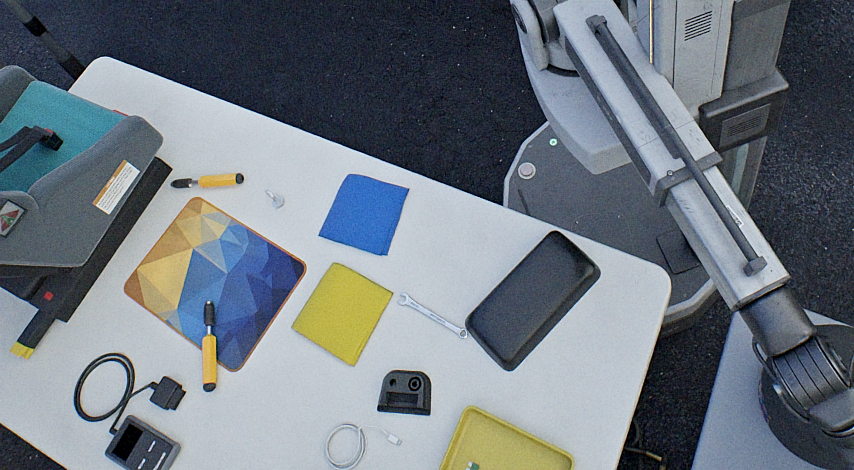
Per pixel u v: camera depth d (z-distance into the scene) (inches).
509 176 83.99
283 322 59.68
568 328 55.64
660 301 55.58
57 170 57.76
